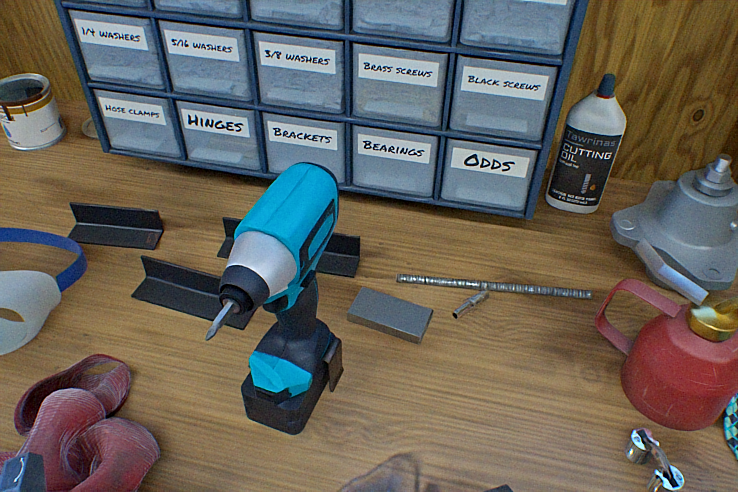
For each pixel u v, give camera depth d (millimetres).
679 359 505
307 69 611
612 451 529
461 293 656
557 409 558
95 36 641
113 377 543
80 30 640
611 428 545
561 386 575
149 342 604
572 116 678
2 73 1041
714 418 536
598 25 773
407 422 546
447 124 631
